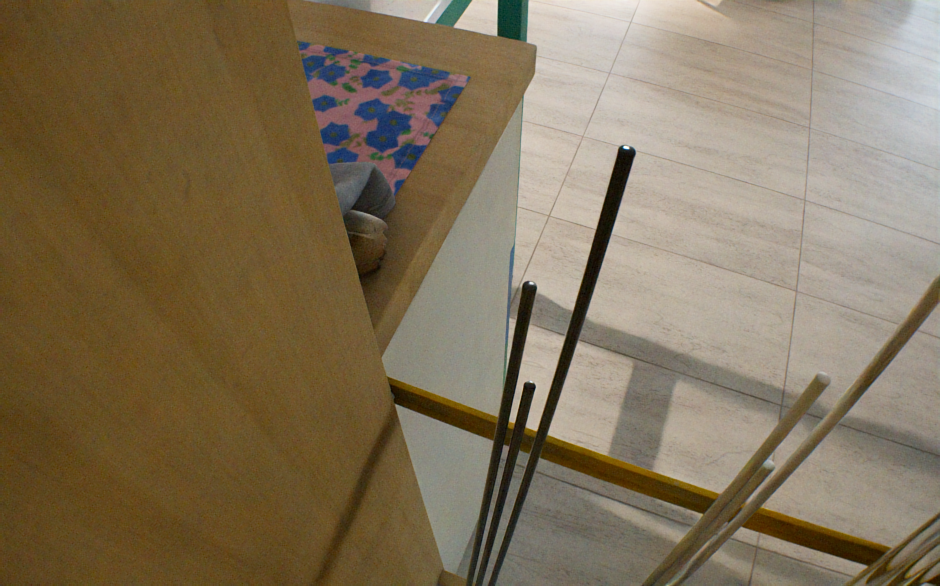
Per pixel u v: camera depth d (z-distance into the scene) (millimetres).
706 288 1426
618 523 1134
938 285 162
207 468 184
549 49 1955
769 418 1239
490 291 604
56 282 112
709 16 2066
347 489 318
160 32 118
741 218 1543
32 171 100
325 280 225
